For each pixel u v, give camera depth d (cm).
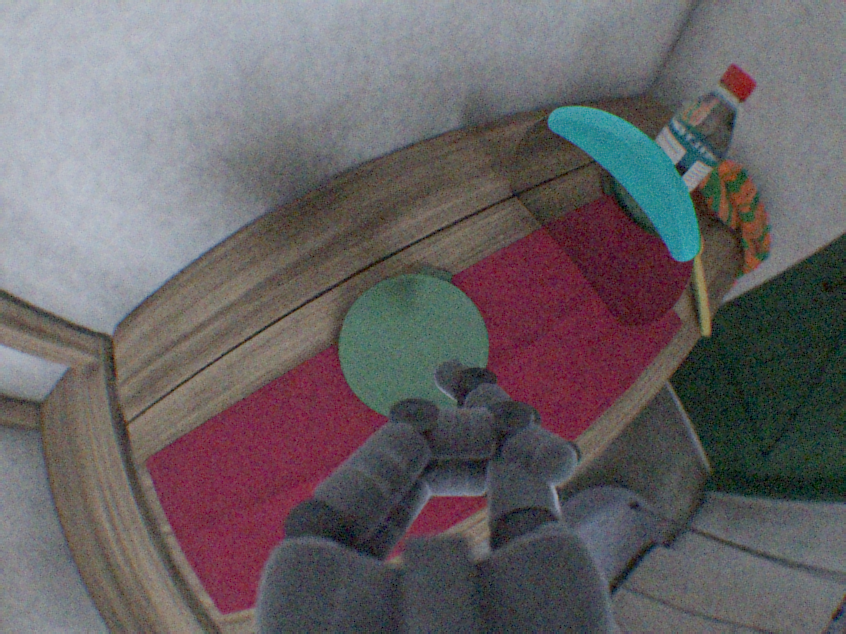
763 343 53.1
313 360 26.5
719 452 81.2
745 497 61.4
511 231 31.2
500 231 31.2
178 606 15.6
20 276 11.8
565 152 22.0
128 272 24.7
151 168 18.3
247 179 27.3
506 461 11.1
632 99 45.2
